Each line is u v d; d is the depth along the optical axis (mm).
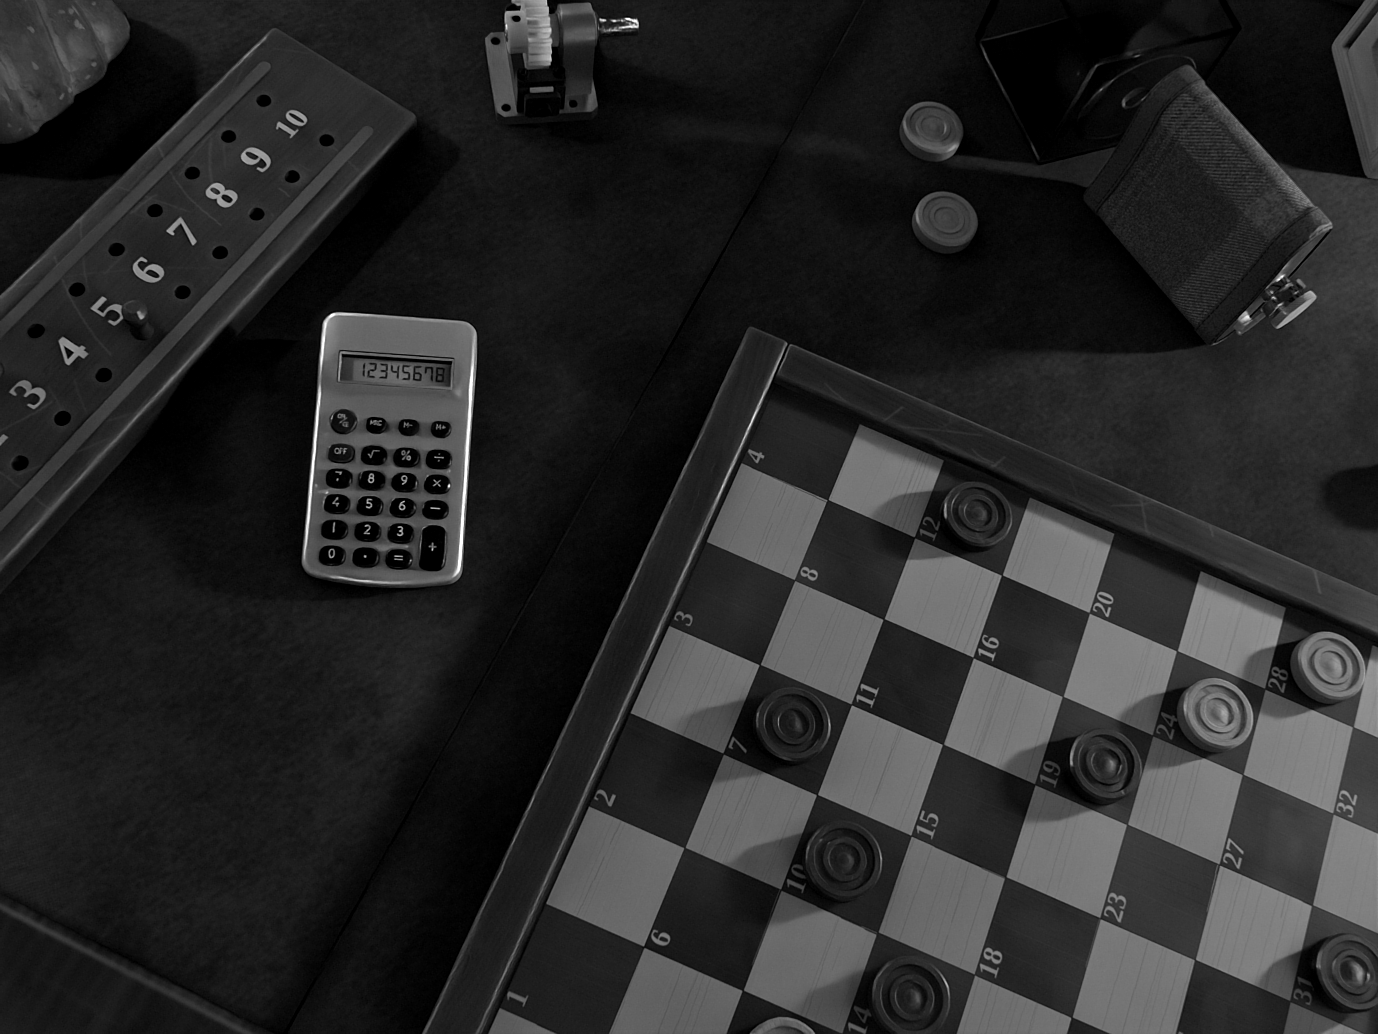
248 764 573
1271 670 637
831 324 682
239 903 554
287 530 610
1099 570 643
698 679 600
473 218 677
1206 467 682
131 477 609
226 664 586
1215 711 618
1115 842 599
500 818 579
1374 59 753
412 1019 548
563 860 566
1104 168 697
